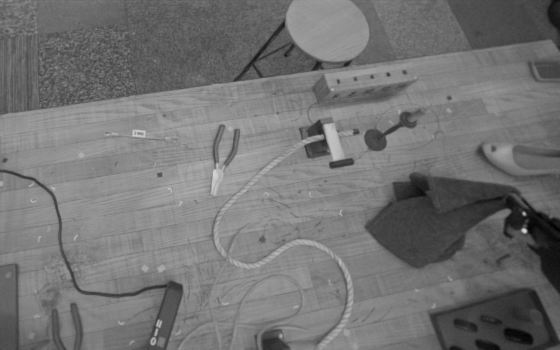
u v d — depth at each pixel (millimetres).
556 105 946
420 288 767
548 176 872
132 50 1955
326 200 828
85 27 1996
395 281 770
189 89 915
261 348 660
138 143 858
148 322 723
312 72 949
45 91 1846
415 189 838
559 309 763
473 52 996
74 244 771
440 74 965
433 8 2155
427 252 723
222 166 840
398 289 764
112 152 848
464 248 801
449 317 746
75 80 1876
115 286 744
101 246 772
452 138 898
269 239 791
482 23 2131
